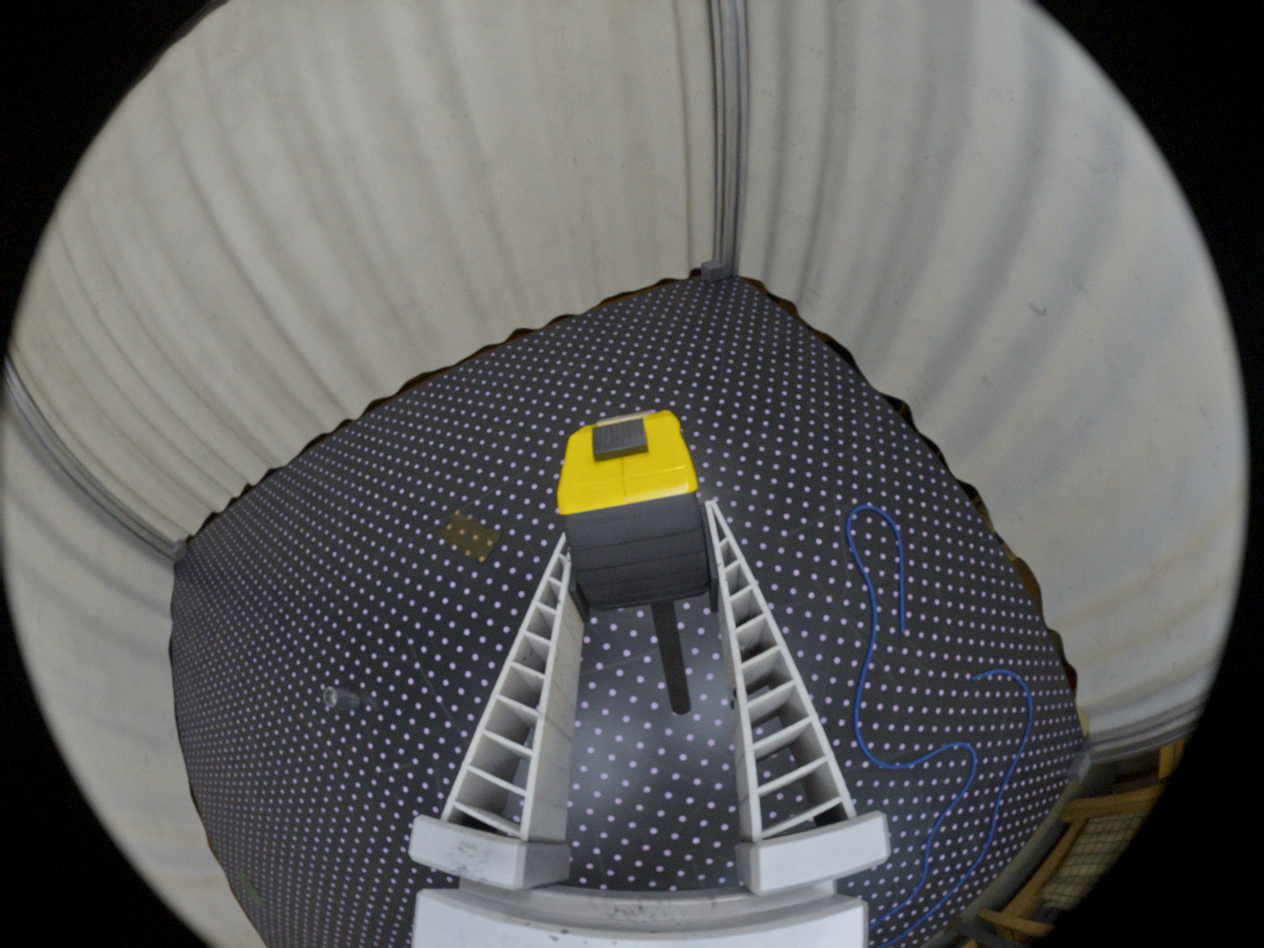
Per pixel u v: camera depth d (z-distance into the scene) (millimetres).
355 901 194
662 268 775
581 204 576
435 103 335
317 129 260
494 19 242
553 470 551
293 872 191
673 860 271
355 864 239
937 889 145
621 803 317
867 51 205
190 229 221
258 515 572
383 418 657
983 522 424
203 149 141
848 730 325
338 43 161
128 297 178
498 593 462
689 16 311
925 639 361
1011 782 201
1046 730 218
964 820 202
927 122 228
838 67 267
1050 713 230
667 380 623
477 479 557
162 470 424
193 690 353
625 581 108
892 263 435
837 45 234
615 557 103
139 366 268
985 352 347
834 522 464
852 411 556
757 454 532
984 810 196
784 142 466
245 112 153
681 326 696
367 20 150
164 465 418
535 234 592
